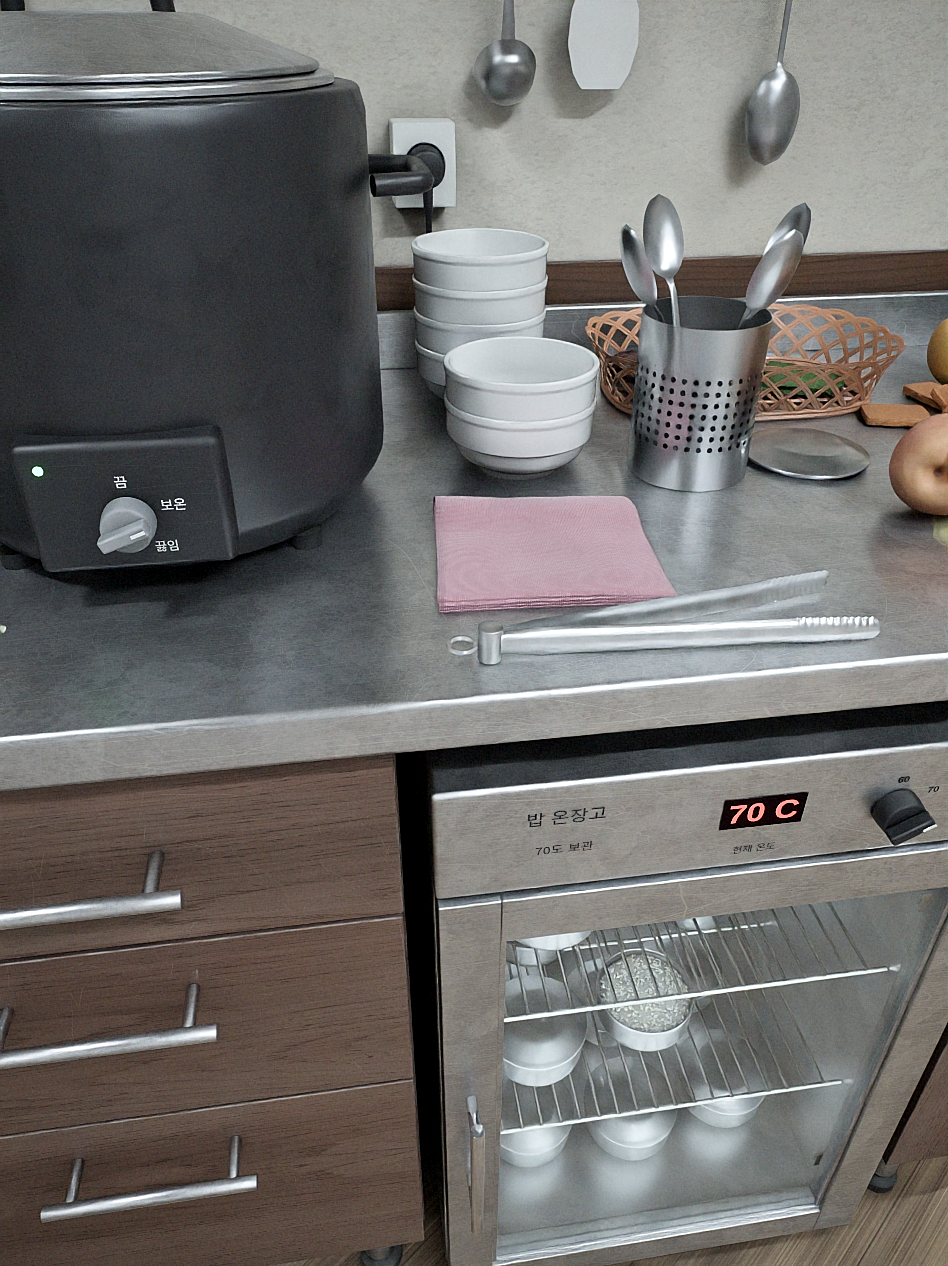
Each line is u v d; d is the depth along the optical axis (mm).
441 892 634
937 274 1059
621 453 811
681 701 546
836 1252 1048
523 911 652
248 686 530
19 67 469
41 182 467
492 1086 773
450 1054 737
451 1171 842
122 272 497
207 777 557
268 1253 903
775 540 678
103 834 570
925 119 968
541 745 624
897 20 912
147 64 484
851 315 970
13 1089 699
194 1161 791
